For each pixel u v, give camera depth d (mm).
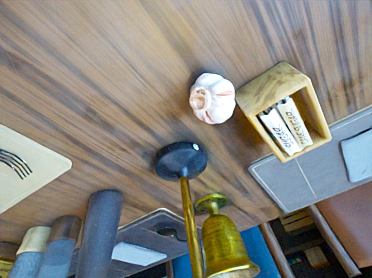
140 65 192
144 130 244
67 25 163
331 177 367
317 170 345
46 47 171
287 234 2091
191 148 253
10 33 161
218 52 194
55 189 291
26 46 168
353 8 185
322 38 199
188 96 221
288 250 1811
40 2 151
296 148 231
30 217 328
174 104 225
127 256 455
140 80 202
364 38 205
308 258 1743
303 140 220
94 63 185
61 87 195
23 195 282
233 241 294
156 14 166
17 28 159
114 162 272
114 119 227
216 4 168
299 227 1897
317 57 212
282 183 357
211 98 177
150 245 451
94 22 164
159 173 270
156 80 204
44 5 152
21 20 156
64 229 321
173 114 234
